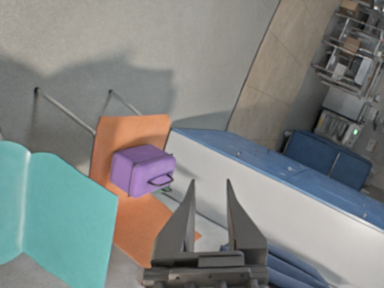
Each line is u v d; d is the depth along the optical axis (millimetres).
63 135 1179
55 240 747
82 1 926
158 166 1067
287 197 1731
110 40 1157
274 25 2628
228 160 1792
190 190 226
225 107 2620
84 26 991
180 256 176
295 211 1734
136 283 1113
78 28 971
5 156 602
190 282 173
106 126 916
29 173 680
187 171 1892
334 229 1688
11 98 866
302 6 2954
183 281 173
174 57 1658
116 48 1218
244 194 1806
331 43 4680
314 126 7187
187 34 1643
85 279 752
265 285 189
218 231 1834
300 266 1643
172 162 1144
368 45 6152
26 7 790
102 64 1193
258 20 2314
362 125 7126
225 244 1642
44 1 821
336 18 4373
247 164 1765
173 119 1991
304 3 2955
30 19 811
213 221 1932
